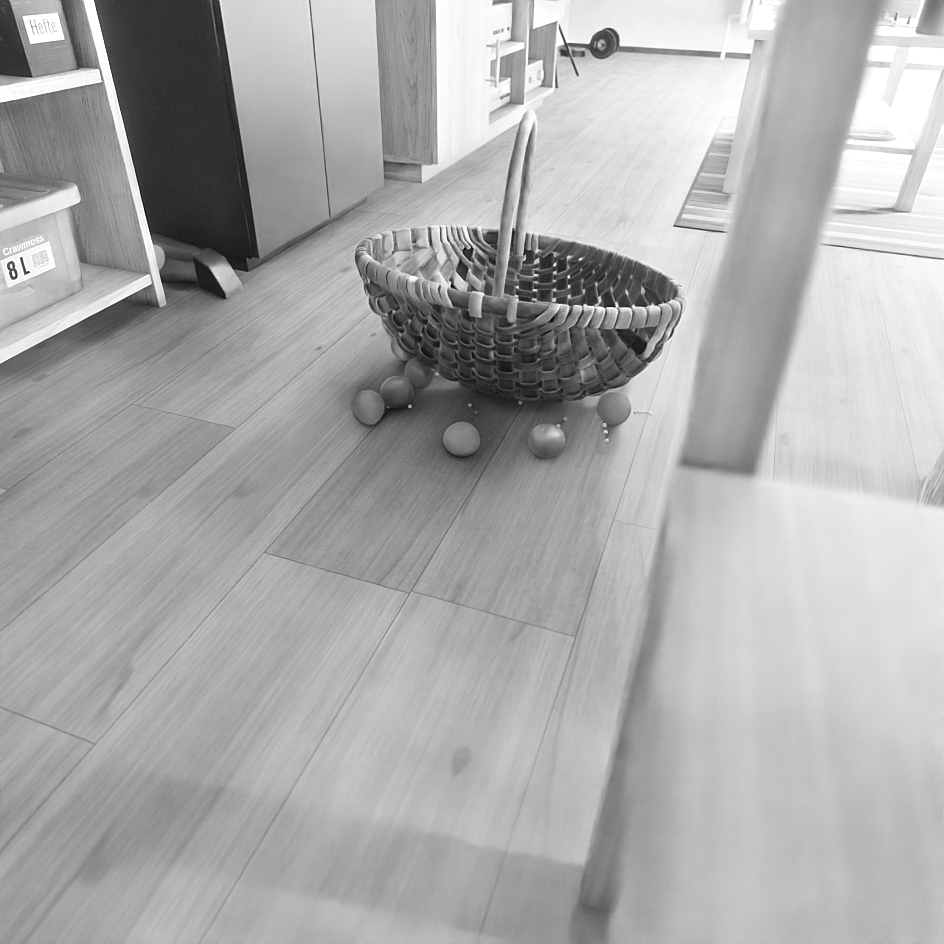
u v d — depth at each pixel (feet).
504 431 3.662
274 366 4.171
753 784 0.557
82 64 4.007
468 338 3.405
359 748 2.224
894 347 4.497
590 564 2.894
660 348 3.585
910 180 6.591
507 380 3.577
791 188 0.742
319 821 2.039
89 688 2.384
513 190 3.029
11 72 3.736
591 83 12.494
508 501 3.209
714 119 10.149
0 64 3.732
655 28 15.596
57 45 3.798
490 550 2.951
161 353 4.276
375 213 6.485
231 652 2.512
